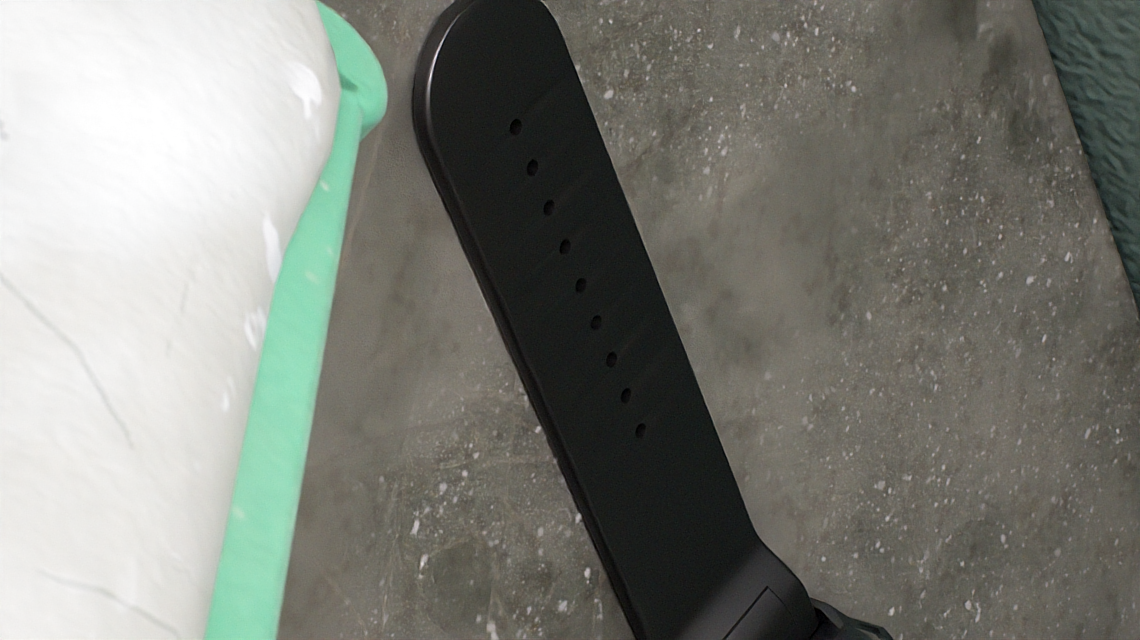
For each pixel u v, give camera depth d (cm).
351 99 6.6
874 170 37.3
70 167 5.5
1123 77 40.2
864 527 38.9
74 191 5.4
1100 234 42.1
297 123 6.1
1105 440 43.5
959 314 39.6
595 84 32.7
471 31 30.5
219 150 5.8
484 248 31.4
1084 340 42.3
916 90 37.7
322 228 6.1
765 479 36.9
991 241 39.8
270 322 5.7
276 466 5.4
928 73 37.8
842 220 37.0
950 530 40.6
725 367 35.8
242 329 5.5
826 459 37.9
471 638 33.1
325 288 6.0
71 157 5.5
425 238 31.1
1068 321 41.9
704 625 35.8
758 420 36.5
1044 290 41.2
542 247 32.1
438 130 30.5
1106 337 42.8
